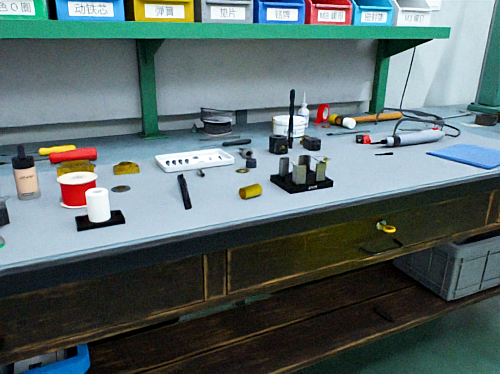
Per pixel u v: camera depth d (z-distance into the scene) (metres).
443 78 1.742
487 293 1.423
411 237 0.889
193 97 1.249
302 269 0.782
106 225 0.633
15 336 0.586
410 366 1.431
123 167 0.872
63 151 0.997
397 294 1.413
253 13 1.024
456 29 1.686
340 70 1.443
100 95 1.135
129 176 0.855
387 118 1.412
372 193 0.775
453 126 1.350
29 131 1.140
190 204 0.707
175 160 0.921
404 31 1.181
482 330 1.608
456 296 1.380
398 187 0.806
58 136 1.175
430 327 1.622
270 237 0.675
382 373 1.401
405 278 1.506
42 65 1.054
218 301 0.722
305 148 1.067
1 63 1.015
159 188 0.791
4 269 0.525
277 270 0.756
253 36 0.994
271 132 1.249
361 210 0.744
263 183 0.822
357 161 0.967
